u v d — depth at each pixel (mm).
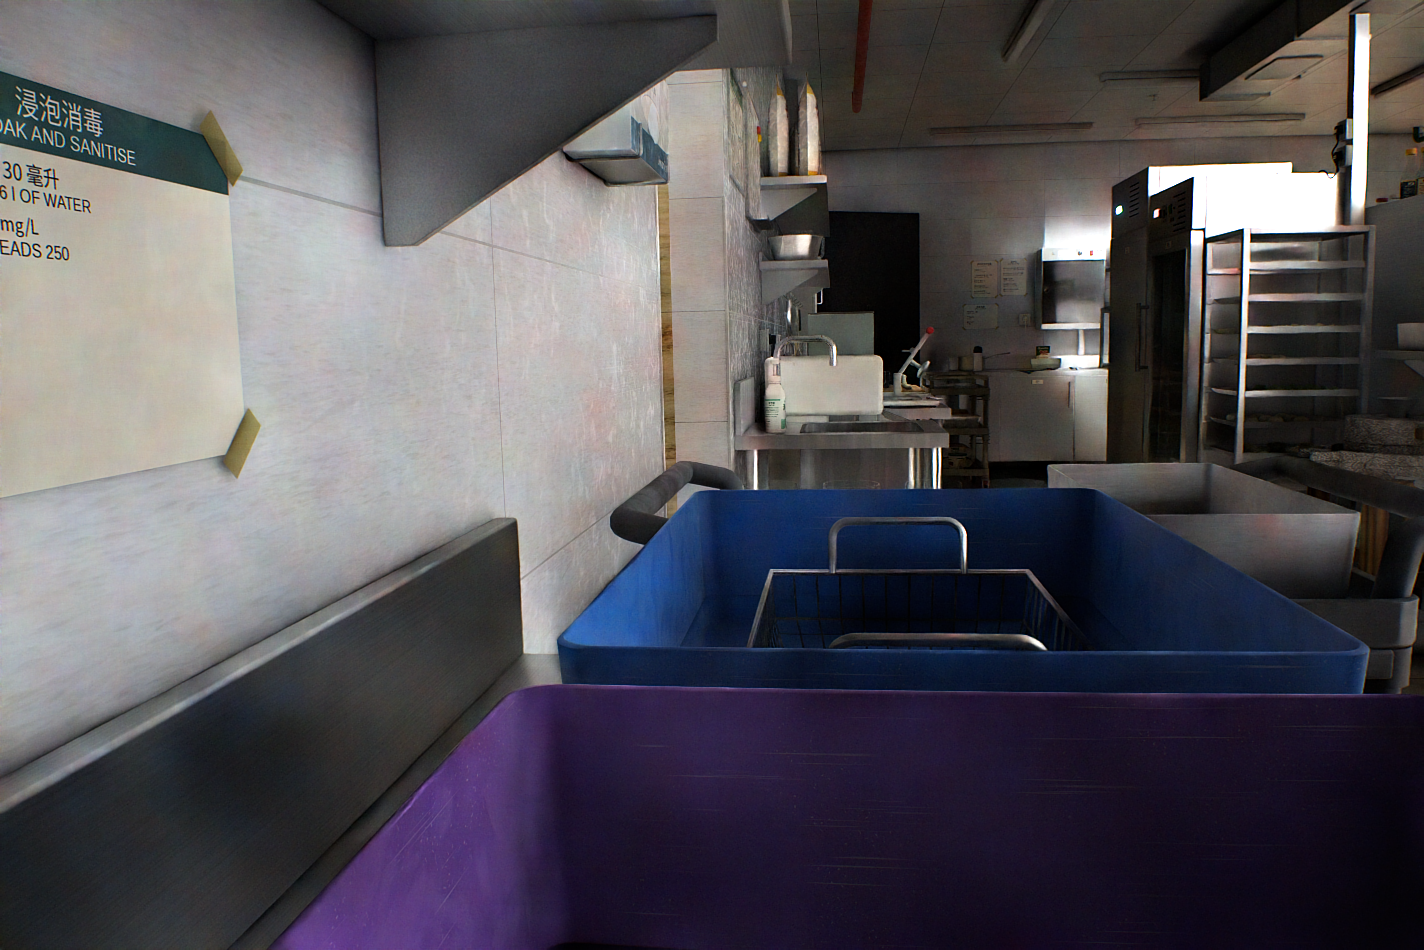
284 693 479
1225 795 304
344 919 208
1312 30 4275
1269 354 3980
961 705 313
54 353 357
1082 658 349
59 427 360
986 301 8249
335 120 575
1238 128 7508
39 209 350
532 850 328
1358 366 4195
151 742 382
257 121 495
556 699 329
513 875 312
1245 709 302
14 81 337
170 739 394
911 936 320
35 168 347
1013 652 352
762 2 572
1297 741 300
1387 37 5138
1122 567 643
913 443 2766
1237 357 4010
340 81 580
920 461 2848
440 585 673
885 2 4605
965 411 7330
